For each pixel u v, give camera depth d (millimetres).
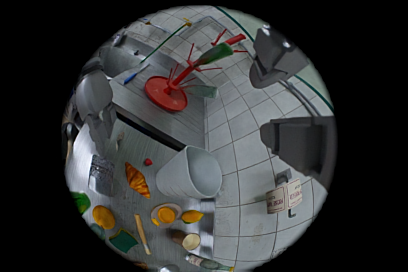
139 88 393
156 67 572
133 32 234
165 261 128
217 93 810
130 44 339
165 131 433
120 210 172
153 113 416
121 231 115
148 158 326
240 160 411
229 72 701
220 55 569
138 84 398
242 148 430
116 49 275
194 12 179
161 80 544
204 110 826
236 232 243
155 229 218
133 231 157
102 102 84
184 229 292
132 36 273
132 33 240
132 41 318
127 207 198
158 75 557
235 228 258
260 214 230
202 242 279
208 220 342
